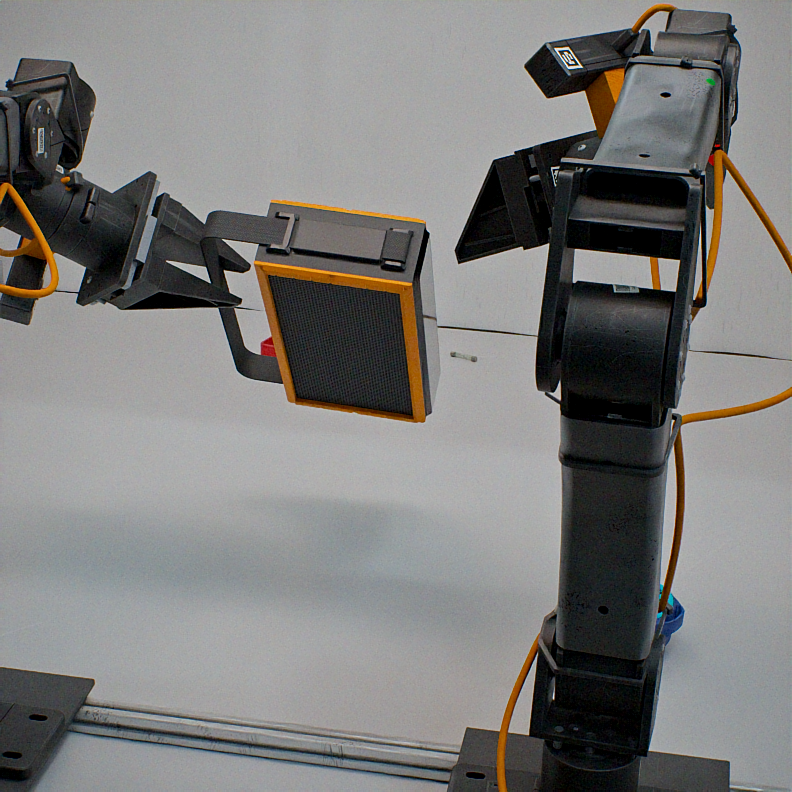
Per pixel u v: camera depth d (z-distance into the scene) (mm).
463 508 1657
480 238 1303
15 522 1604
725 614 1490
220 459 1739
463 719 1334
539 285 2048
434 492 1686
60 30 2034
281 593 1501
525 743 1262
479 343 2044
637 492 1024
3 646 1410
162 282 1384
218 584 1511
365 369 1460
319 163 2038
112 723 1298
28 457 1730
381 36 1972
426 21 1953
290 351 1458
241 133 2044
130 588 1501
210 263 1400
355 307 1370
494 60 1957
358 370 1464
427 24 1954
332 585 1516
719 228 1069
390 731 1317
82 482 1683
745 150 1946
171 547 1570
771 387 1949
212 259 1404
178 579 1517
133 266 1369
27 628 1436
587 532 1059
